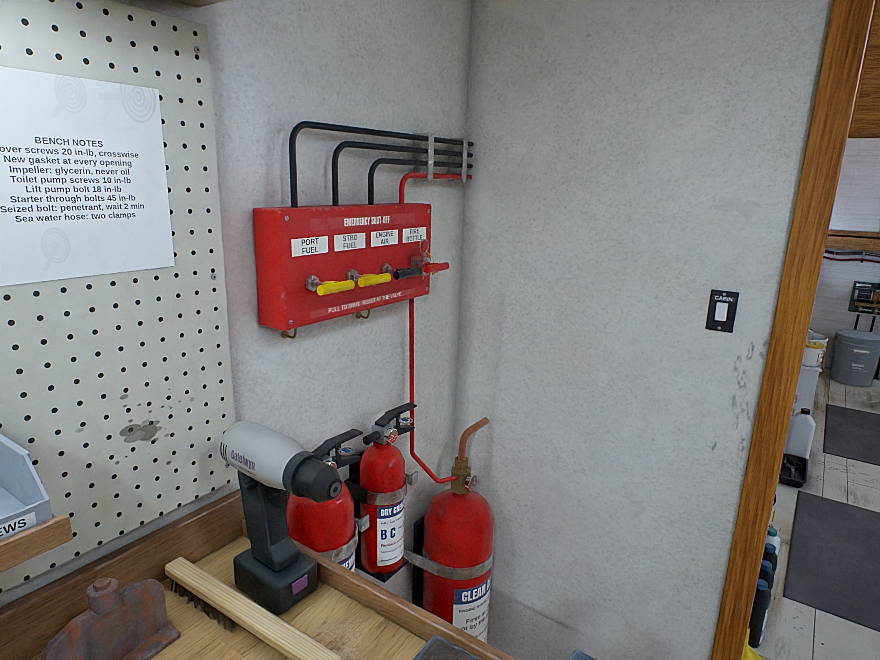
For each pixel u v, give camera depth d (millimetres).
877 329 4420
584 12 1030
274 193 829
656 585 1171
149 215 658
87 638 597
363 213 904
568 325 1168
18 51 531
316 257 837
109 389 655
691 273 1015
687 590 1135
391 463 1030
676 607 1155
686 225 1004
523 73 1116
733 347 999
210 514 808
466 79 1181
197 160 696
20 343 573
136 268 656
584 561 1256
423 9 1032
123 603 627
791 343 938
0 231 543
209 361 758
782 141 900
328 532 878
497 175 1191
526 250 1188
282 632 635
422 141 1059
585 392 1175
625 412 1135
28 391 586
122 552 712
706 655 1139
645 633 1207
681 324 1041
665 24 960
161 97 647
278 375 894
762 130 912
